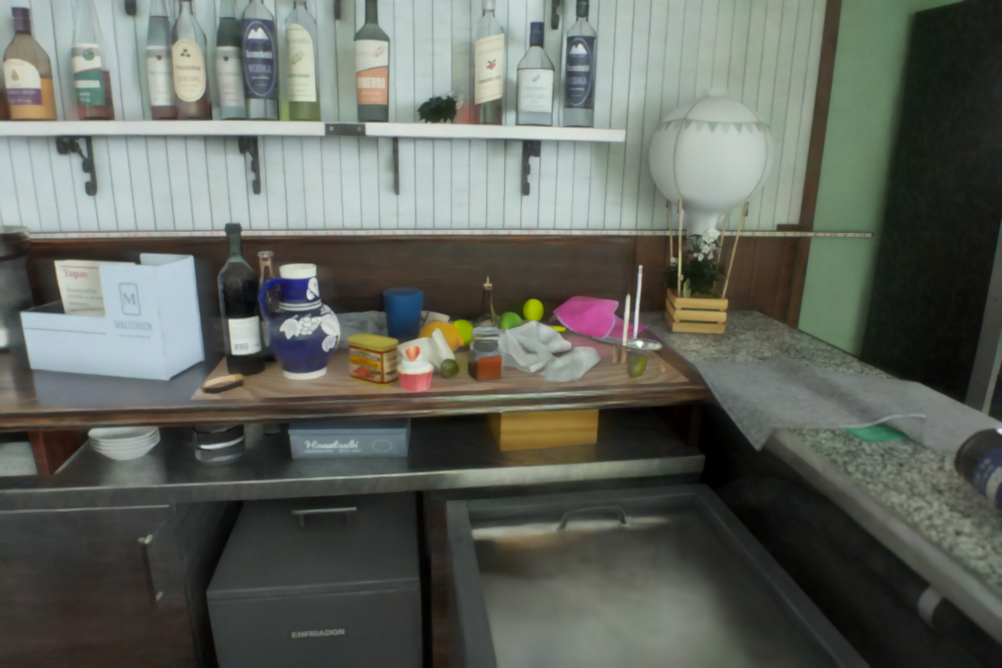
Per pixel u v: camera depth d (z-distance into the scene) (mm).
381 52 1402
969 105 1503
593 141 1620
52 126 1300
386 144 1573
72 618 1186
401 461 1253
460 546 1080
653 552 1110
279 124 1374
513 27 1541
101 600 1185
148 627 1217
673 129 1456
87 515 1133
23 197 1470
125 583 1183
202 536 1326
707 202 1482
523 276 1703
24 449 1245
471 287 1690
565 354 1423
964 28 1501
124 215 1520
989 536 749
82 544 1147
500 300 1712
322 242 1584
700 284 1558
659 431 1413
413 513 1566
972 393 1525
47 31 1380
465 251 1660
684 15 1599
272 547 1413
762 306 1865
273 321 1188
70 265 1294
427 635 1885
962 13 1504
